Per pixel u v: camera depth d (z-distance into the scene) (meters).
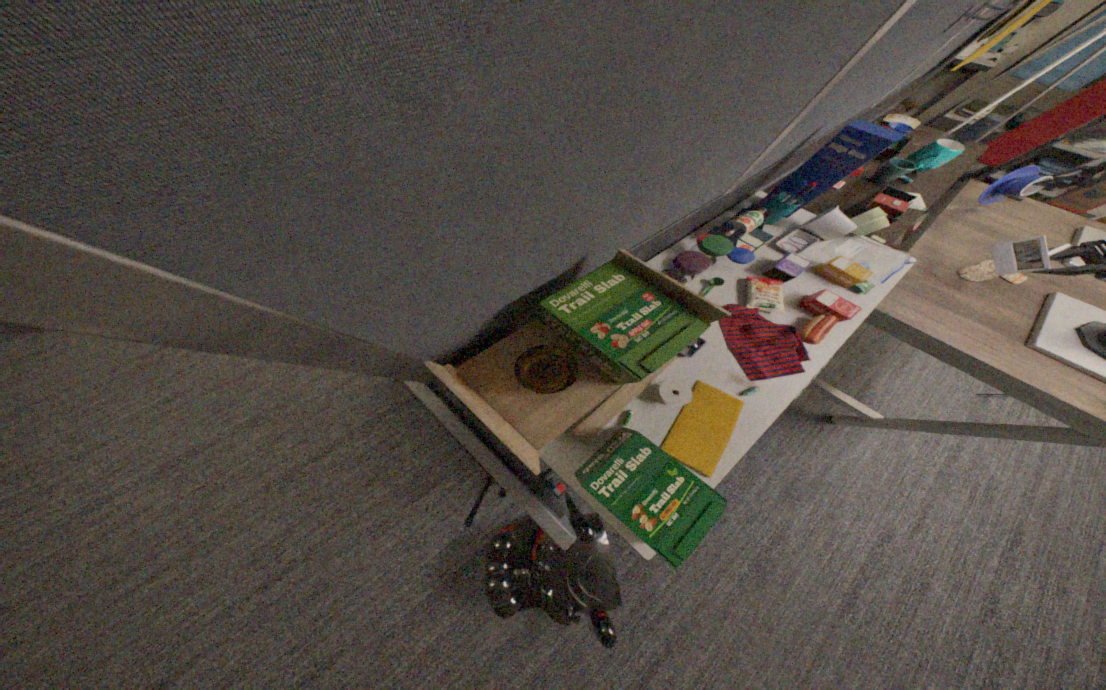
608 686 0.887
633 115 0.191
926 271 0.866
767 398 0.538
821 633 0.962
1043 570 1.066
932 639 0.963
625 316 0.331
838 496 1.168
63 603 0.943
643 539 0.366
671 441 0.490
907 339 0.806
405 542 1.050
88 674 0.867
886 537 1.103
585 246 0.354
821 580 1.032
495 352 0.381
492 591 0.823
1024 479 1.222
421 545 1.047
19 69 0.058
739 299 0.653
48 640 0.900
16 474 1.119
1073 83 1.596
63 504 1.076
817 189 0.705
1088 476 1.236
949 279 0.853
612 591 0.838
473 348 0.430
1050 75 1.622
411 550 1.039
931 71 0.989
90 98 0.065
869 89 0.603
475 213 0.178
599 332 0.319
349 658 0.900
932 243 0.930
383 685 0.874
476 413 0.253
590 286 0.351
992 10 0.700
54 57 0.059
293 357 0.186
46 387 1.290
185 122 0.077
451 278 0.226
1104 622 0.998
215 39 0.068
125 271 0.094
